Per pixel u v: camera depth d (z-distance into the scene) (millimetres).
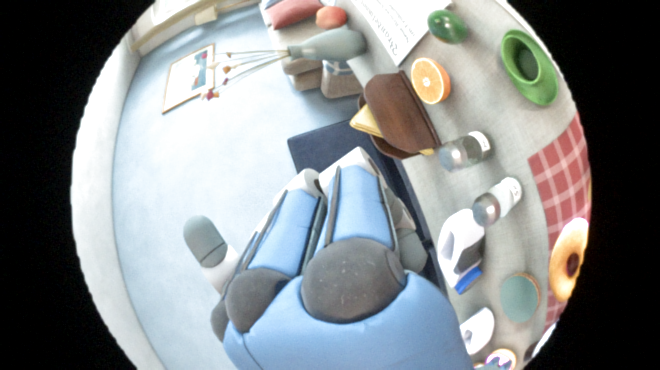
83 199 578
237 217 1171
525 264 197
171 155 1204
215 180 1204
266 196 1218
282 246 87
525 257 197
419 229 1224
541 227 165
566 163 106
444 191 371
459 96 255
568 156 99
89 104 465
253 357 54
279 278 70
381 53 388
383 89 341
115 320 525
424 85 279
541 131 137
